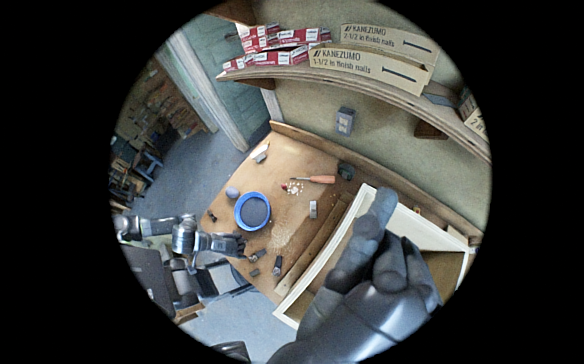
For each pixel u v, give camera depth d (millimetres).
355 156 557
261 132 1998
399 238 70
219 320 858
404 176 493
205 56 721
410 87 124
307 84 438
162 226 339
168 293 213
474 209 256
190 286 347
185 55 586
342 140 598
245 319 887
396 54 140
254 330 811
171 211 1720
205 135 2518
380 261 51
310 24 216
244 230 556
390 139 413
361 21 153
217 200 650
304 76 198
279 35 227
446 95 129
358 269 54
